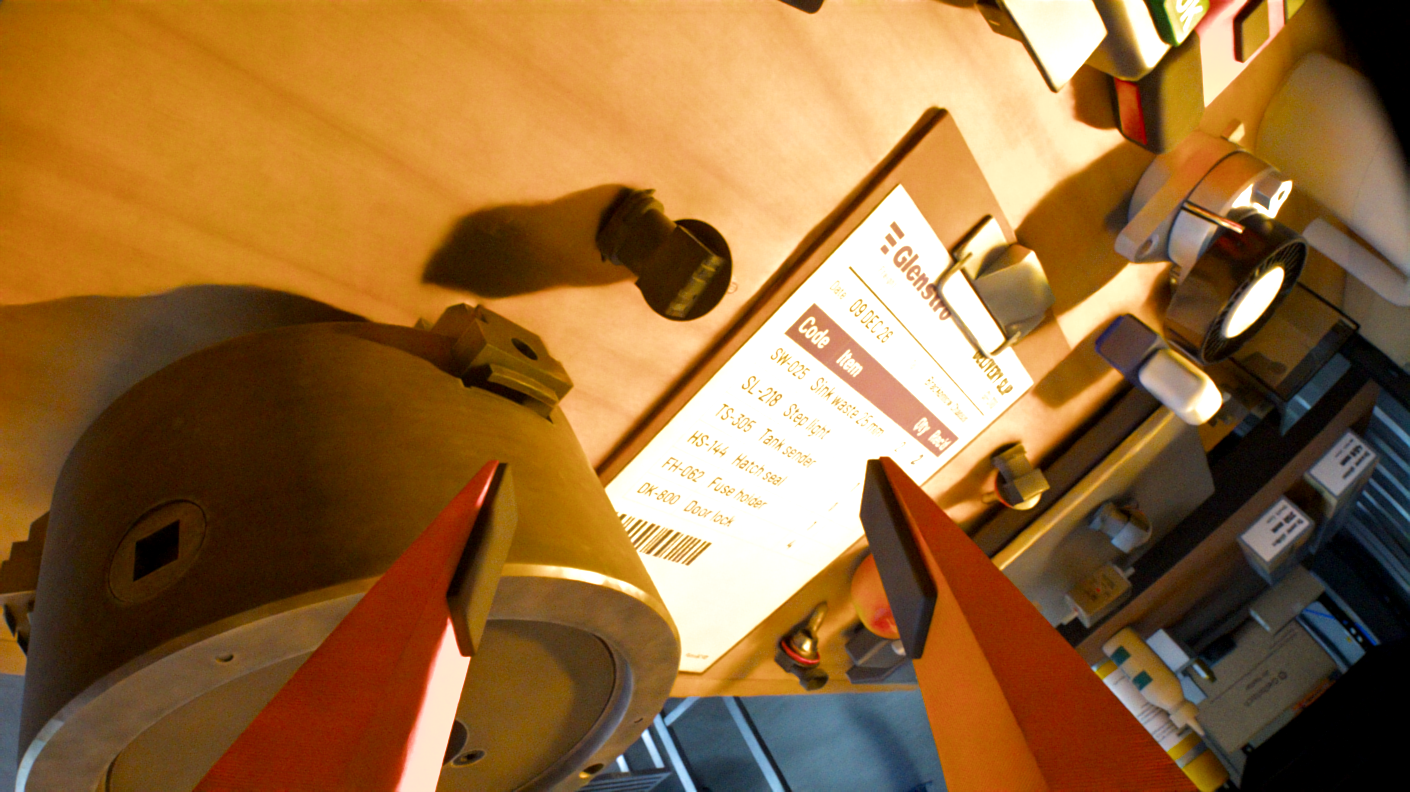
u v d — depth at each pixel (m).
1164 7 0.160
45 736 0.110
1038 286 0.315
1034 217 0.308
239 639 0.113
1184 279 0.303
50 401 0.185
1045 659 0.072
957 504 0.485
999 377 0.381
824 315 0.287
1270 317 0.325
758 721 3.687
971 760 0.076
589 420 0.280
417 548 0.096
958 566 0.087
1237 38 0.240
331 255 0.193
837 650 0.588
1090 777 0.058
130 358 0.188
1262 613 1.549
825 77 0.218
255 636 0.114
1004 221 0.295
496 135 0.190
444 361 0.176
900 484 0.106
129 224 0.165
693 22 0.190
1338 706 1.669
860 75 0.222
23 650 0.169
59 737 0.111
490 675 0.164
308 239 0.188
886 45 0.218
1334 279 0.539
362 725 0.068
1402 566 2.099
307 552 0.120
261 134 0.165
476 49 0.173
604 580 0.148
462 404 0.165
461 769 0.193
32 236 0.156
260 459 0.135
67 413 0.189
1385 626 2.076
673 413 0.291
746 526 0.377
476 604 0.099
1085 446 0.472
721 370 0.284
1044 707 0.066
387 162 0.183
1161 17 0.164
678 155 0.217
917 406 0.365
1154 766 0.058
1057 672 0.070
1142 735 0.062
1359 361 0.603
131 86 0.146
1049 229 0.318
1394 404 1.309
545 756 0.210
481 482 0.113
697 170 0.223
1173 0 0.159
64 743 0.113
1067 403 0.452
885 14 0.210
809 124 0.228
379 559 0.122
